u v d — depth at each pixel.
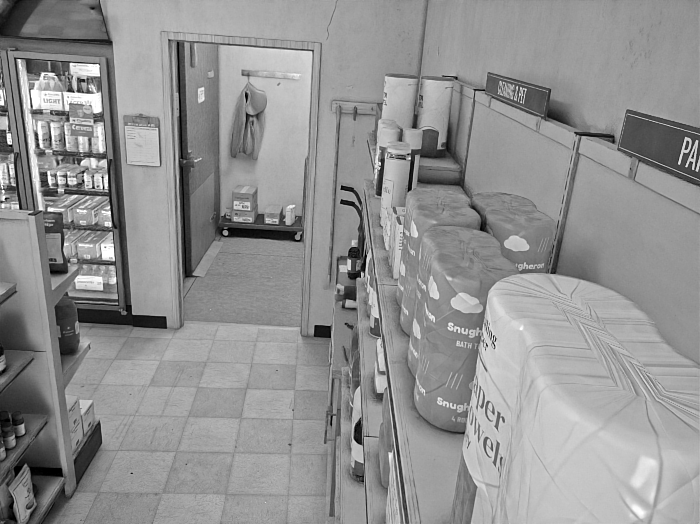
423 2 3.599
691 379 0.359
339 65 3.726
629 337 0.407
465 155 1.989
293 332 4.462
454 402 0.727
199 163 5.311
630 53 1.023
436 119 2.112
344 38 3.669
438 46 3.097
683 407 0.330
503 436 0.437
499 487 0.433
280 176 6.567
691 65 0.842
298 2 3.592
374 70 3.739
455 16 2.670
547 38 1.445
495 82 1.639
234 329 4.442
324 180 3.992
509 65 1.760
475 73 2.201
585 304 0.456
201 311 4.682
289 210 6.292
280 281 5.347
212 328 4.432
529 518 0.358
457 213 0.931
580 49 1.240
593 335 0.407
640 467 0.299
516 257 0.905
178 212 4.102
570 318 0.430
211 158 5.806
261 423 3.409
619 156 0.911
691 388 0.349
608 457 0.307
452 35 2.716
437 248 0.767
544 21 1.474
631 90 1.012
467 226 0.890
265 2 3.590
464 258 0.739
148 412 3.431
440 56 3.014
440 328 0.708
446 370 0.717
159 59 3.702
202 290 5.051
